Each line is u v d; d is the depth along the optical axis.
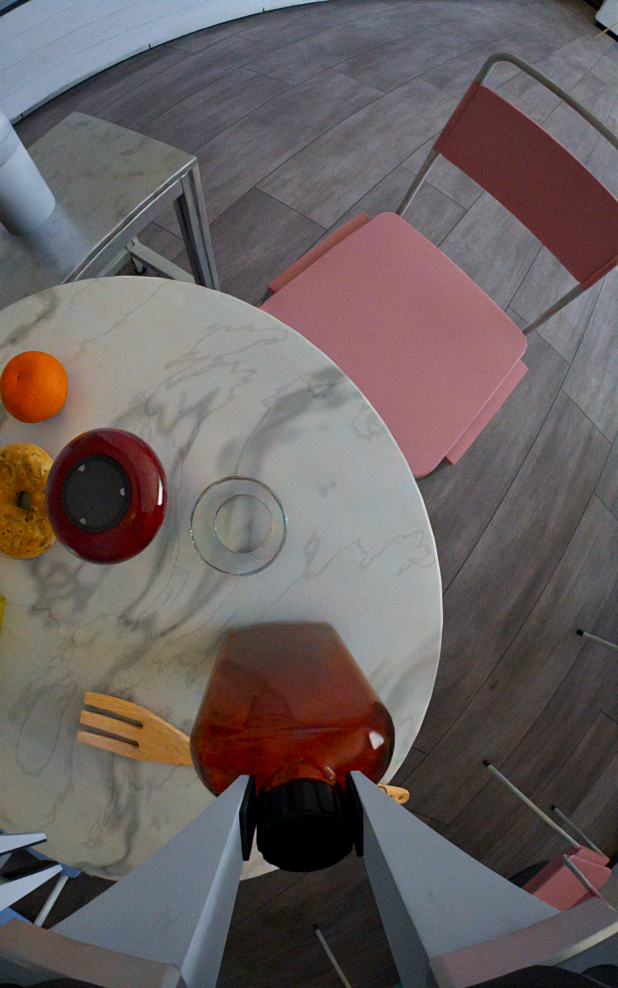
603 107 1.426
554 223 0.468
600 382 1.180
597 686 1.098
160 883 0.054
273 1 1.141
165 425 0.313
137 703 0.293
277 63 1.200
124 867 0.273
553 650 1.092
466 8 1.434
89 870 0.268
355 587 0.315
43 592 0.294
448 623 1.071
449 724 1.049
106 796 0.282
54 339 0.310
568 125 1.333
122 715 0.291
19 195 0.389
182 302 0.321
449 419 0.625
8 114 0.969
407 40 1.295
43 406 0.266
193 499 0.310
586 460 1.149
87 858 0.270
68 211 0.472
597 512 1.140
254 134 1.149
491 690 1.067
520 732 1.064
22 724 0.280
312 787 0.111
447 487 1.099
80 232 0.471
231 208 1.115
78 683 0.290
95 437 0.236
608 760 1.083
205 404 0.317
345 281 0.630
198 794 0.290
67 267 0.466
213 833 0.081
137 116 1.125
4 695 0.281
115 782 0.284
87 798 0.279
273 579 0.311
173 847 0.071
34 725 0.282
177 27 1.072
